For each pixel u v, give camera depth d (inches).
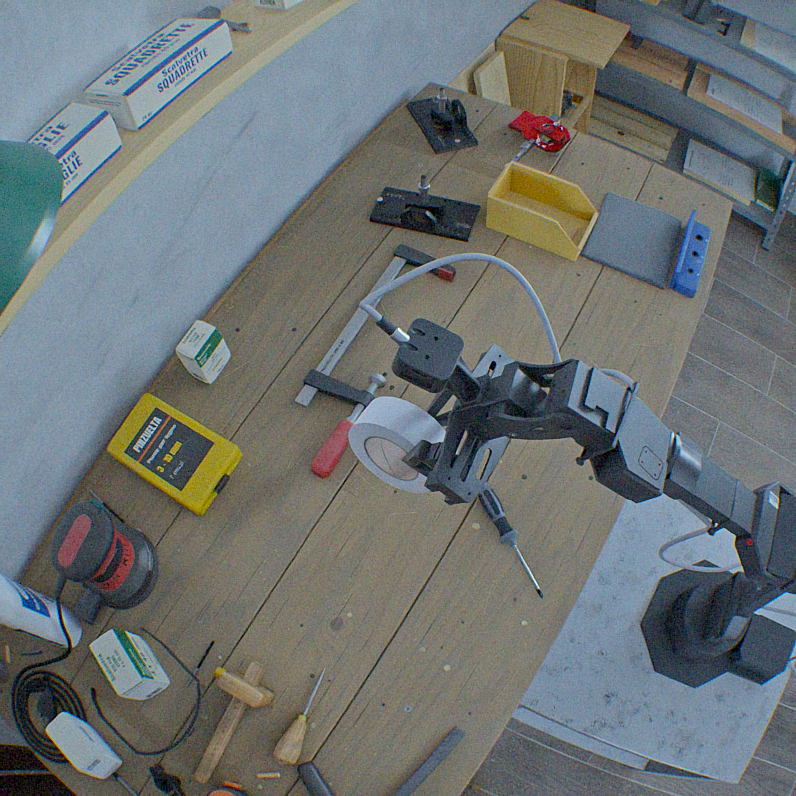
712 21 58.26
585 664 36.48
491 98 62.55
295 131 41.37
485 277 41.45
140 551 32.81
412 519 34.70
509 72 65.03
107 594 31.66
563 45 59.76
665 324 39.23
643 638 36.84
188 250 38.09
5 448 30.47
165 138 23.28
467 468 23.08
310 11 26.97
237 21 27.25
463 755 28.92
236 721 29.19
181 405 38.60
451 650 31.47
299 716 29.69
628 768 53.60
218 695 30.83
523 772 54.73
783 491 22.89
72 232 21.36
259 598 33.18
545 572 32.95
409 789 27.85
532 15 63.33
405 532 34.40
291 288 41.96
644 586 38.34
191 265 39.14
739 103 66.35
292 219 46.43
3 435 29.99
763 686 34.05
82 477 38.16
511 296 40.69
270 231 45.30
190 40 22.90
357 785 28.43
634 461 19.24
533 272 41.46
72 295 30.92
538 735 56.41
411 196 43.16
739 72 69.70
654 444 19.83
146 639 32.27
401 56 48.06
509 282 41.18
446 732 29.54
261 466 36.54
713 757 32.31
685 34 70.22
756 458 67.44
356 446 27.86
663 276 40.62
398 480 28.02
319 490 35.72
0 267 10.51
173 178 33.68
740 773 31.27
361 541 34.32
